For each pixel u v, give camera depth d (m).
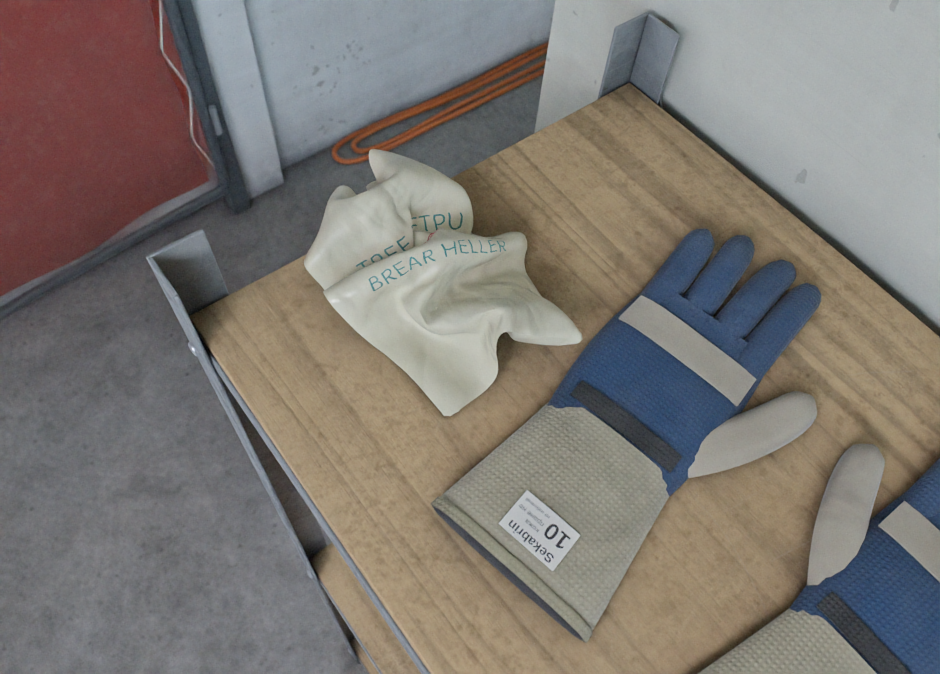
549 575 0.385
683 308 0.478
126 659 1.486
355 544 0.404
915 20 0.426
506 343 0.476
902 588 0.389
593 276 0.508
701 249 0.500
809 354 0.485
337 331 0.474
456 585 0.396
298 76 1.999
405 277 0.451
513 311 0.427
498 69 2.470
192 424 1.763
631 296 0.501
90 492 1.663
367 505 0.416
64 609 1.528
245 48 1.772
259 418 0.440
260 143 2.012
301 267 0.499
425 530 0.410
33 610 1.523
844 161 0.515
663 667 0.380
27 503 1.640
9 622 1.507
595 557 0.394
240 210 2.099
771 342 0.469
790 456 0.446
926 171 0.469
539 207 0.538
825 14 0.470
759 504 0.429
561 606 0.379
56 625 1.510
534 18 2.443
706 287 0.486
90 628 1.512
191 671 1.483
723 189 0.557
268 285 0.490
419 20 2.131
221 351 0.462
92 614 1.527
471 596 0.393
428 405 0.450
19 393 1.778
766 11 0.504
